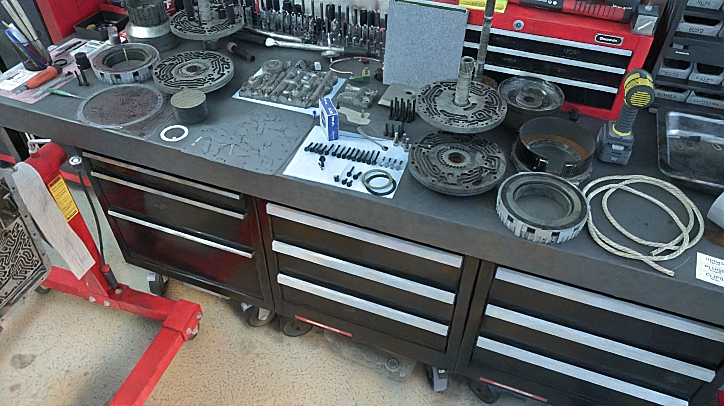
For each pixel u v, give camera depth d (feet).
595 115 5.167
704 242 3.987
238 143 4.819
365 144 4.834
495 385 5.592
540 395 5.418
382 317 5.570
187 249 6.094
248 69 5.805
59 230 5.488
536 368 5.188
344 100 5.303
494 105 4.717
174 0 6.762
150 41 5.942
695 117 4.861
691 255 3.892
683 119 4.901
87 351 6.507
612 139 4.516
